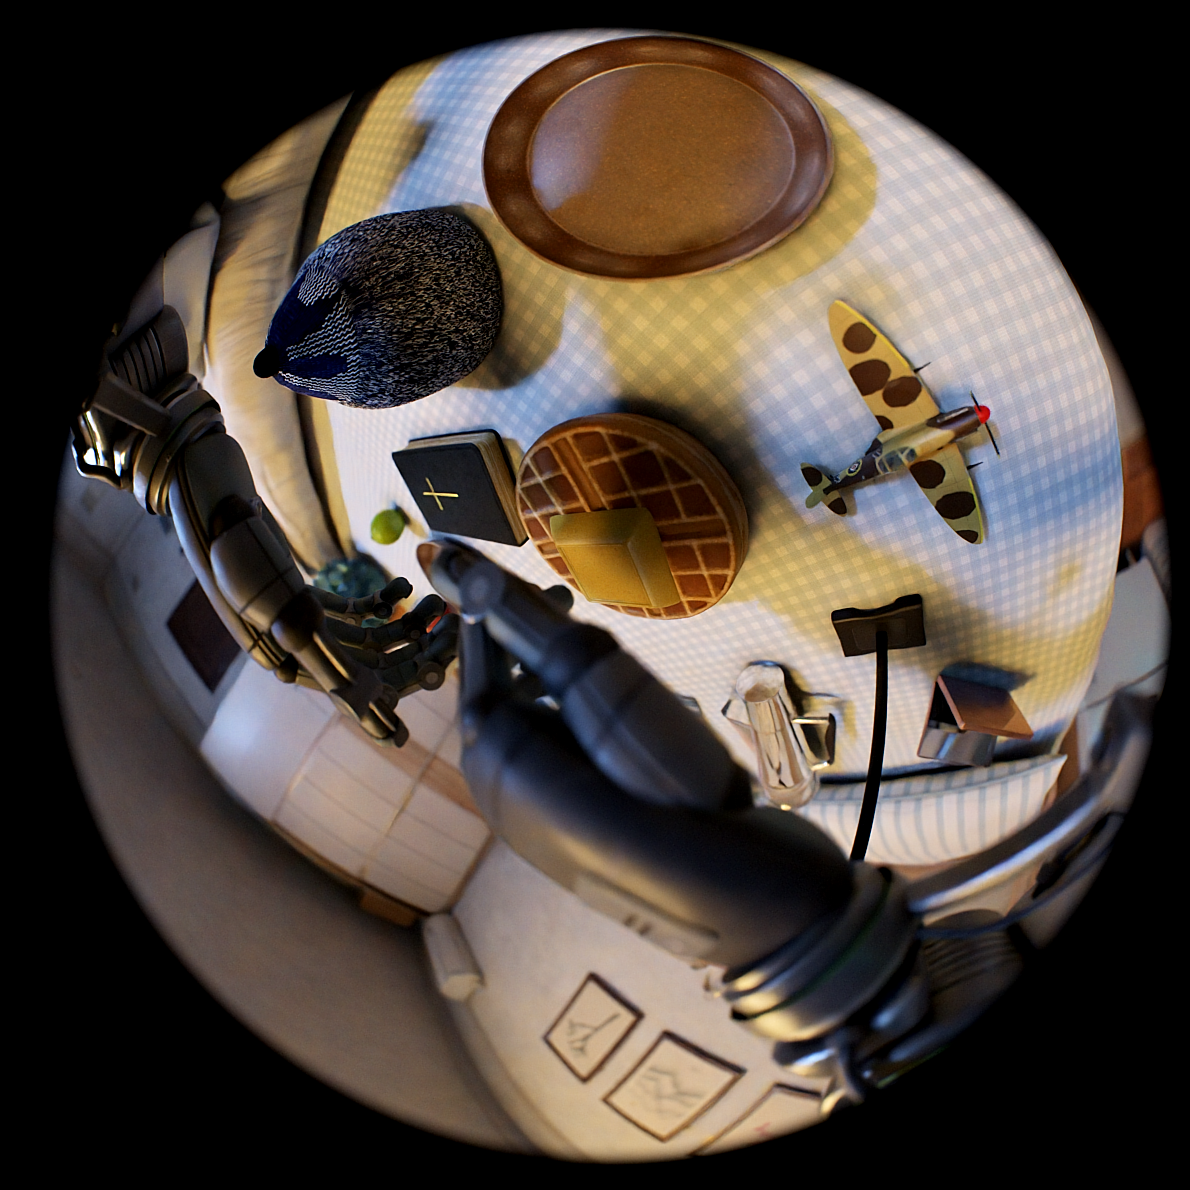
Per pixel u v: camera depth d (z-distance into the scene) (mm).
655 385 186
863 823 138
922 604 193
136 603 1007
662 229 105
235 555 80
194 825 686
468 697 95
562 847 69
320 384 135
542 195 100
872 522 178
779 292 112
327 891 1486
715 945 52
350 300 103
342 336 116
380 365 143
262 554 90
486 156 67
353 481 472
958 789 236
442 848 2073
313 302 93
